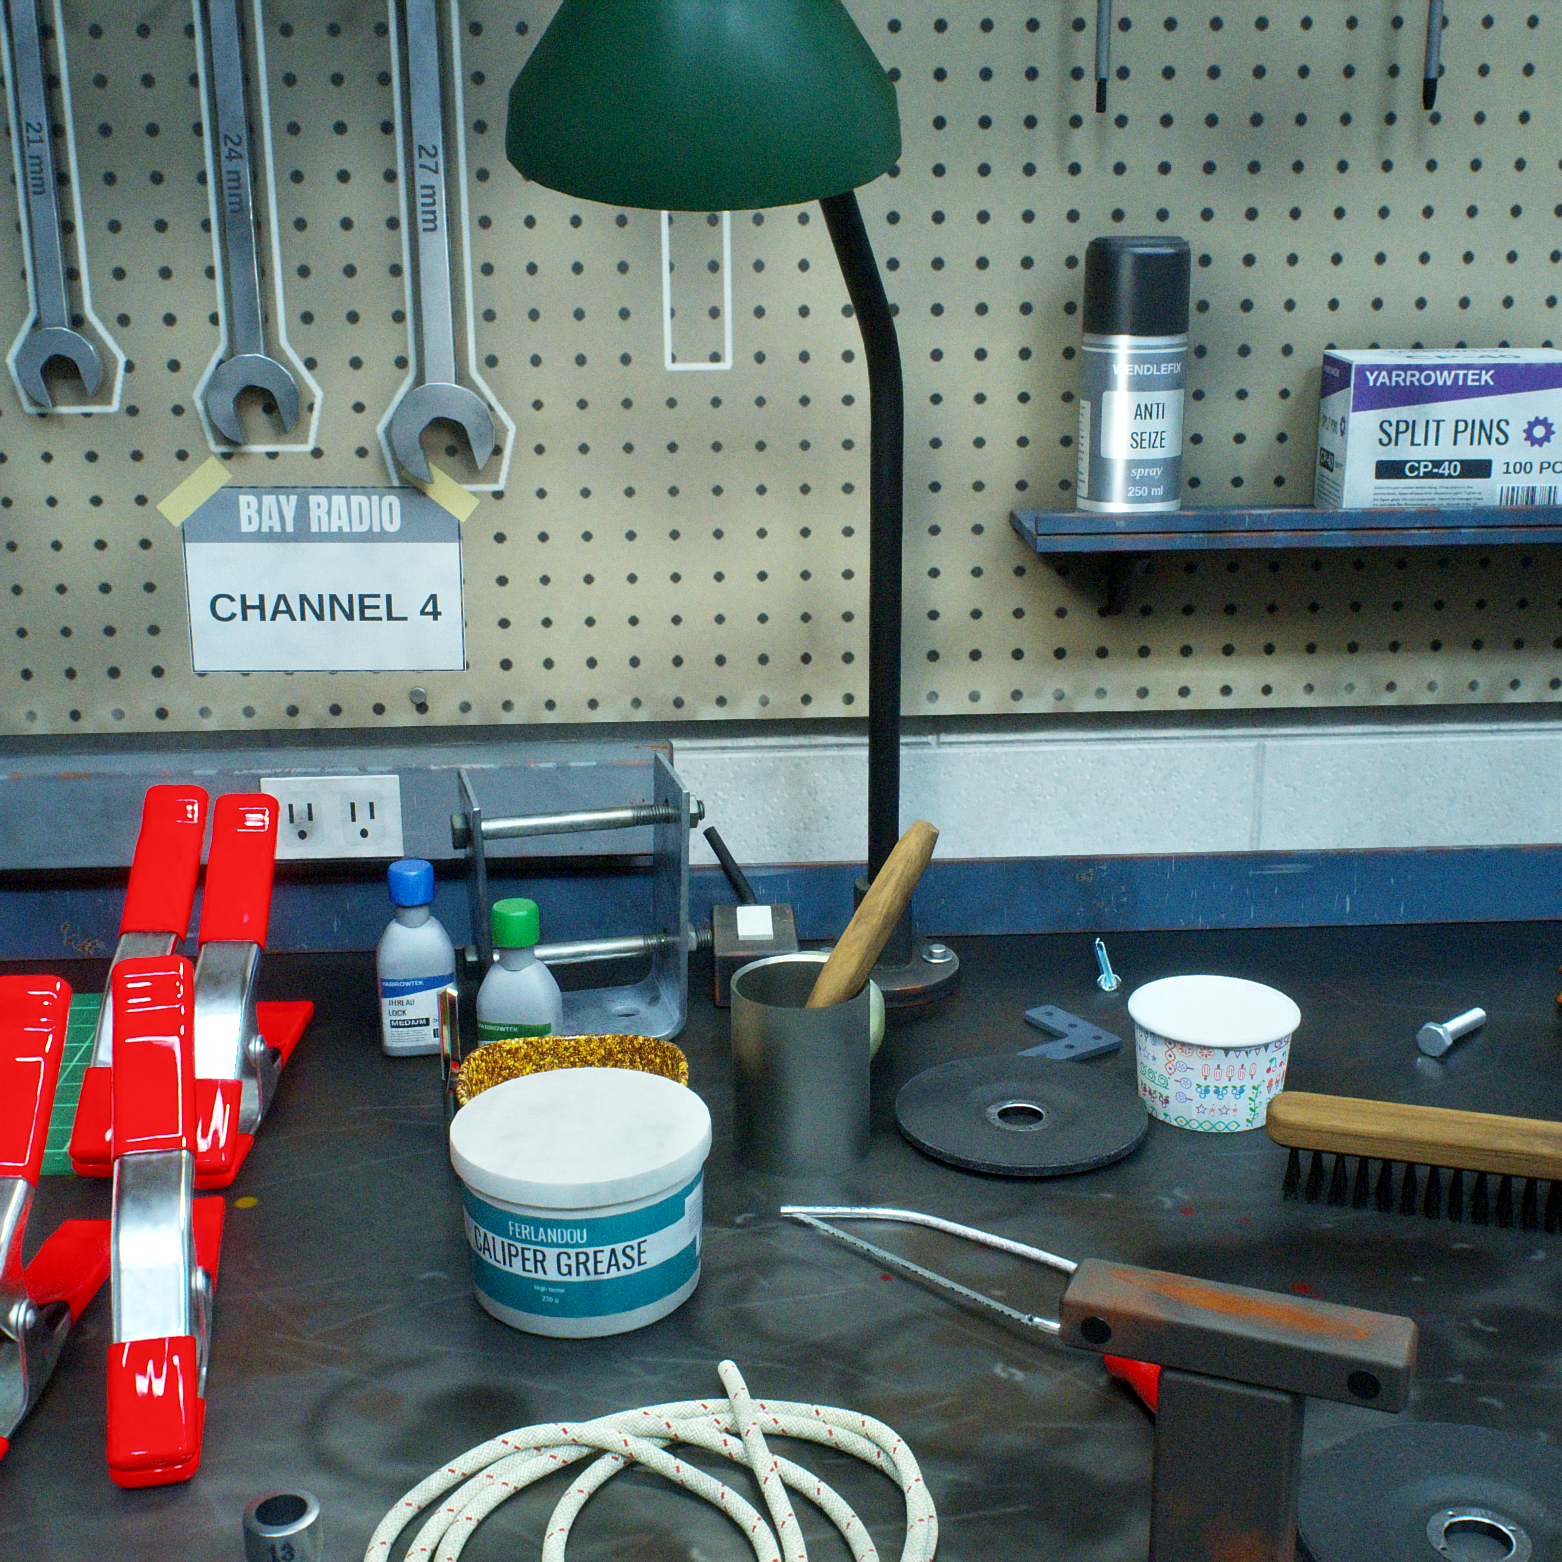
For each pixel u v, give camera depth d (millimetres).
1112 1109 1028
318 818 1213
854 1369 829
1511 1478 741
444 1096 1011
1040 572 1226
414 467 1168
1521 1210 948
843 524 1212
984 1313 868
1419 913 1294
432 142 1125
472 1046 1132
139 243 1148
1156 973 1223
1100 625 1237
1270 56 1150
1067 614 1234
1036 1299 878
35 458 1179
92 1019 1166
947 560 1221
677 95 714
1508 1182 926
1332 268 1184
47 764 1220
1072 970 1229
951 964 1208
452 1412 803
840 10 748
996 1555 719
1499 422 1134
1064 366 1192
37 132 1116
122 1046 836
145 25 1117
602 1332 849
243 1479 764
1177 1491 673
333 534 1199
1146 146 1160
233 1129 974
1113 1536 728
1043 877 1275
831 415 1194
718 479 1201
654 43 715
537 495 1199
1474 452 1138
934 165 1157
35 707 1220
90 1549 726
